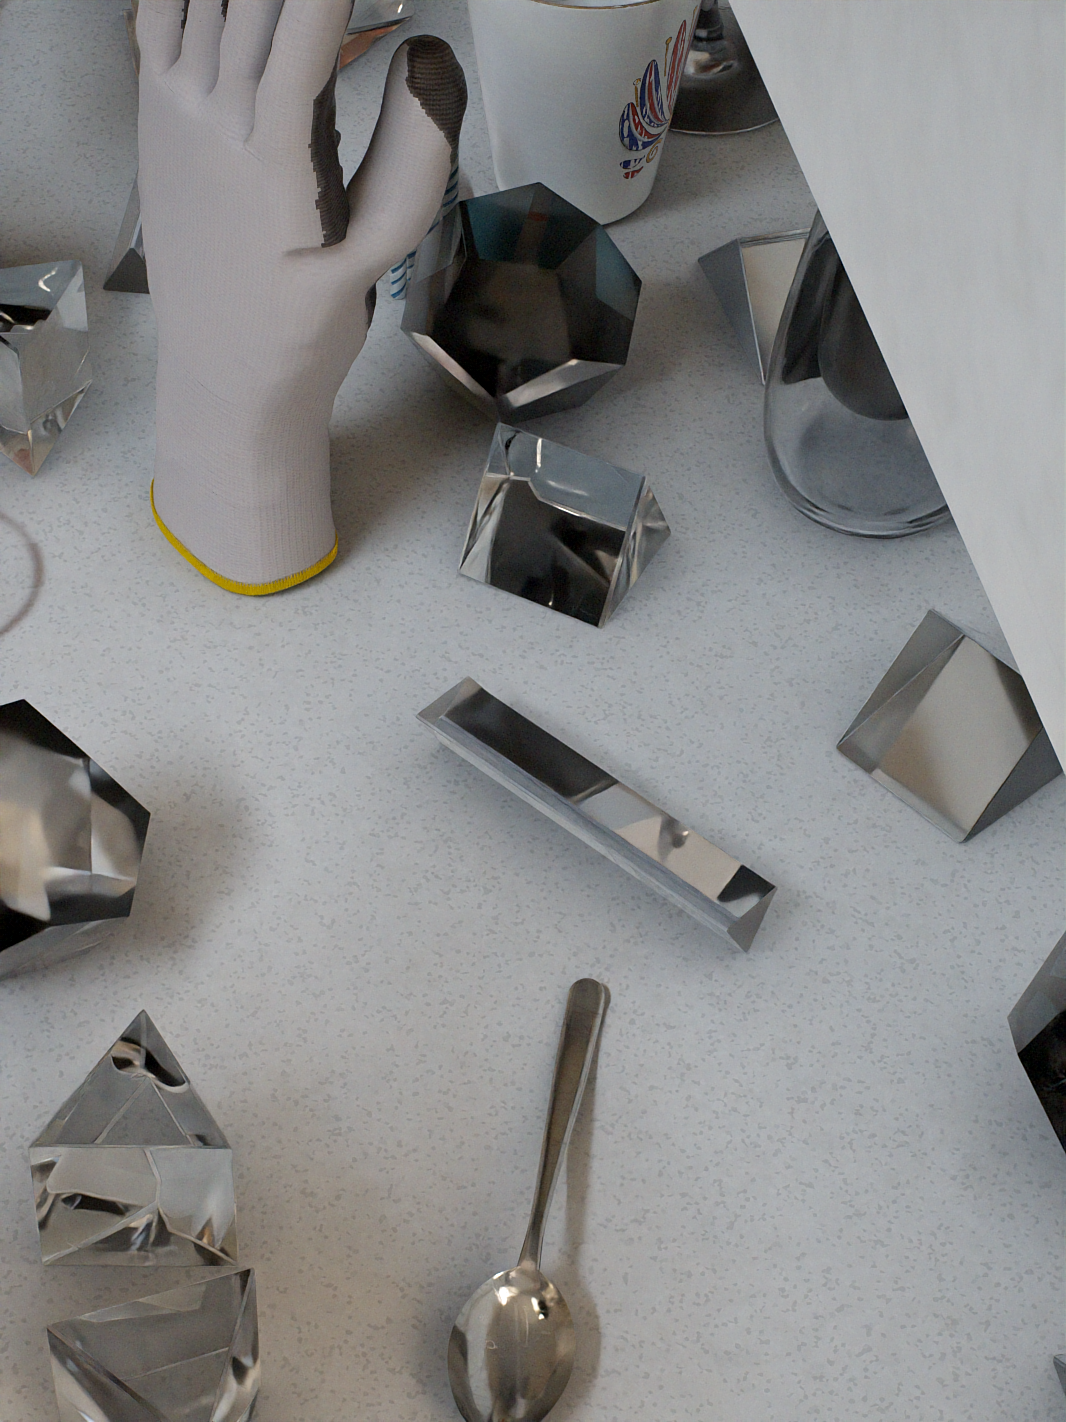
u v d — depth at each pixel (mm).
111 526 983
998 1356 785
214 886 883
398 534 984
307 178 843
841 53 185
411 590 967
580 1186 817
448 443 1014
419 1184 815
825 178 192
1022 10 154
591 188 1075
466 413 1025
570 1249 803
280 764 915
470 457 1010
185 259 894
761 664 950
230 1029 848
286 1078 837
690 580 974
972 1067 847
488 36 1040
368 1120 829
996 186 161
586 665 947
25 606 956
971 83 163
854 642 958
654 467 1010
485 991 860
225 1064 840
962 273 168
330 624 956
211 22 848
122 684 936
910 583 976
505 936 874
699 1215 811
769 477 1008
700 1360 782
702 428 1023
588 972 866
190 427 932
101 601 960
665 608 965
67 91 1140
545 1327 781
